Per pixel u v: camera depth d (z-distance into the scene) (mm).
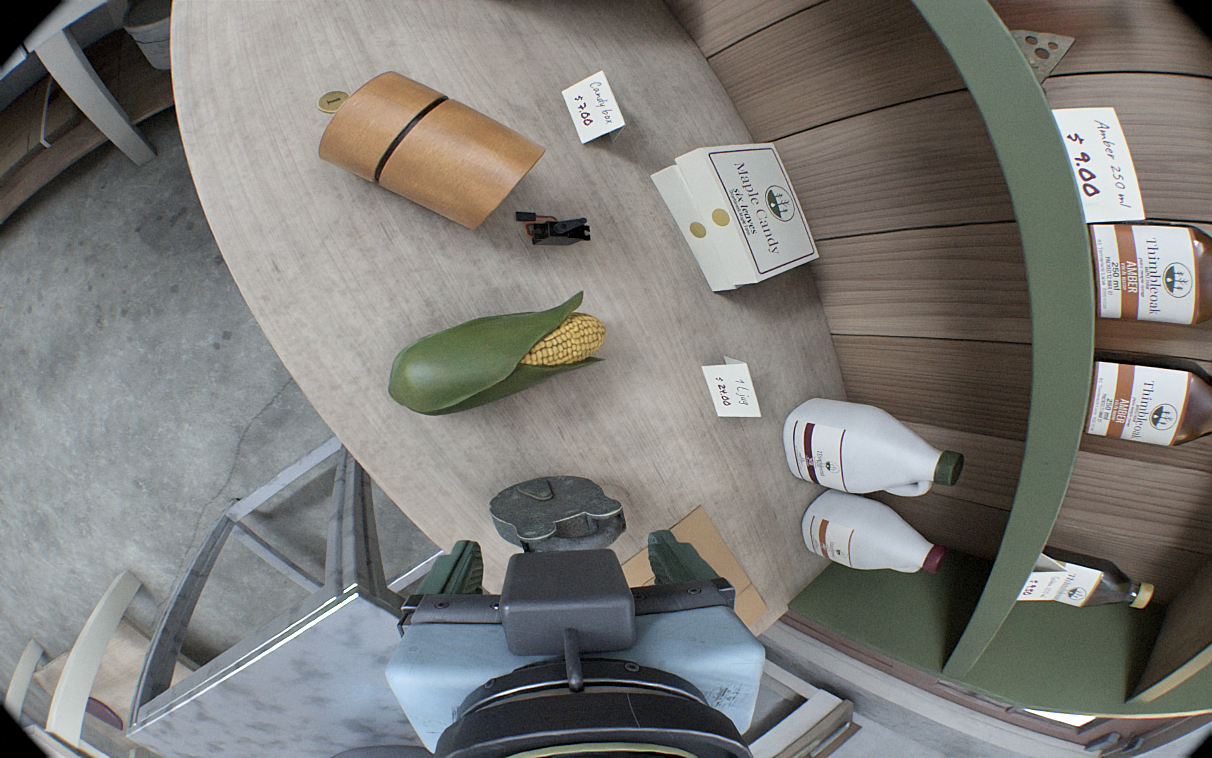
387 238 242
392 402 261
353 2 169
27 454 433
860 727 1286
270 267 207
